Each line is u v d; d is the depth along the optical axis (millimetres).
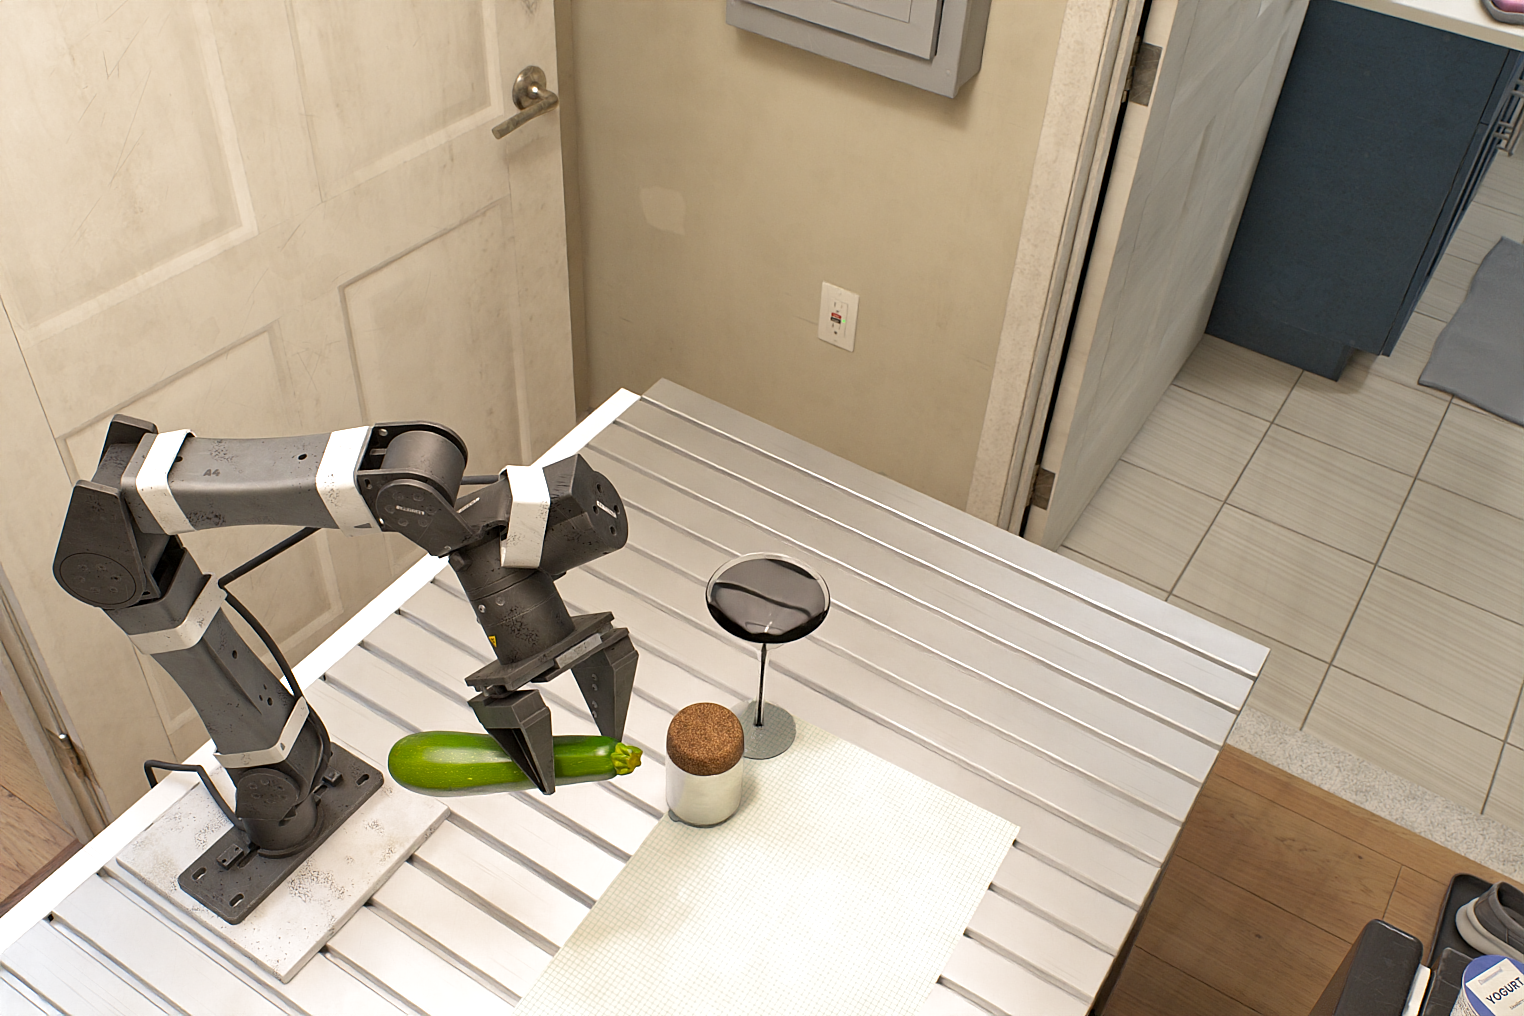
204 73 1663
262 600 2144
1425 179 2882
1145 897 1338
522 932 1296
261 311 1884
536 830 1360
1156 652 1558
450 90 1972
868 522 1684
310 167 1838
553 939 1279
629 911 1302
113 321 1710
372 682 1479
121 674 1983
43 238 1591
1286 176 3034
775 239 2380
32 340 1638
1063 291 2188
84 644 1905
